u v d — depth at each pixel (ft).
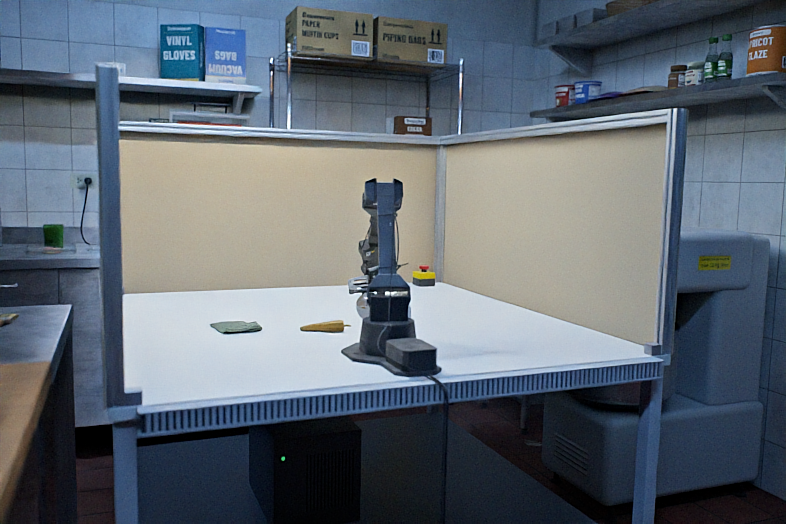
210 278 8.243
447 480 7.244
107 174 3.849
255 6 11.627
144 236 7.915
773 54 7.851
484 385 4.802
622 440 7.832
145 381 4.526
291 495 6.064
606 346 5.778
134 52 11.037
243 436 8.371
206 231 8.169
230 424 4.164
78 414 9.259
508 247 7.767
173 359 5.089
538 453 9.992
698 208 9.837
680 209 5.428
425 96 12.889
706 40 9.646
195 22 11.316
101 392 9.333
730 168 9.307
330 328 6.089
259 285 8.474
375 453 7.927
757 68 7.971
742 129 9.115
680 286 7.946
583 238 6.540
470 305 7.603
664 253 5.490
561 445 8.601
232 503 6.634
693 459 8.249
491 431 10.845
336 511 6.243
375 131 12.612
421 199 9.168
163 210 7.963
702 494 8.758
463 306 7.532
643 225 5.805
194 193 8.072
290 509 6.074
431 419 9.106
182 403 4.129
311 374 4.767
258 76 11.766
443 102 13.031
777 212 8.652
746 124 9.056
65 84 10.444
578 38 11.113
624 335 6.047
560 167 6.848
